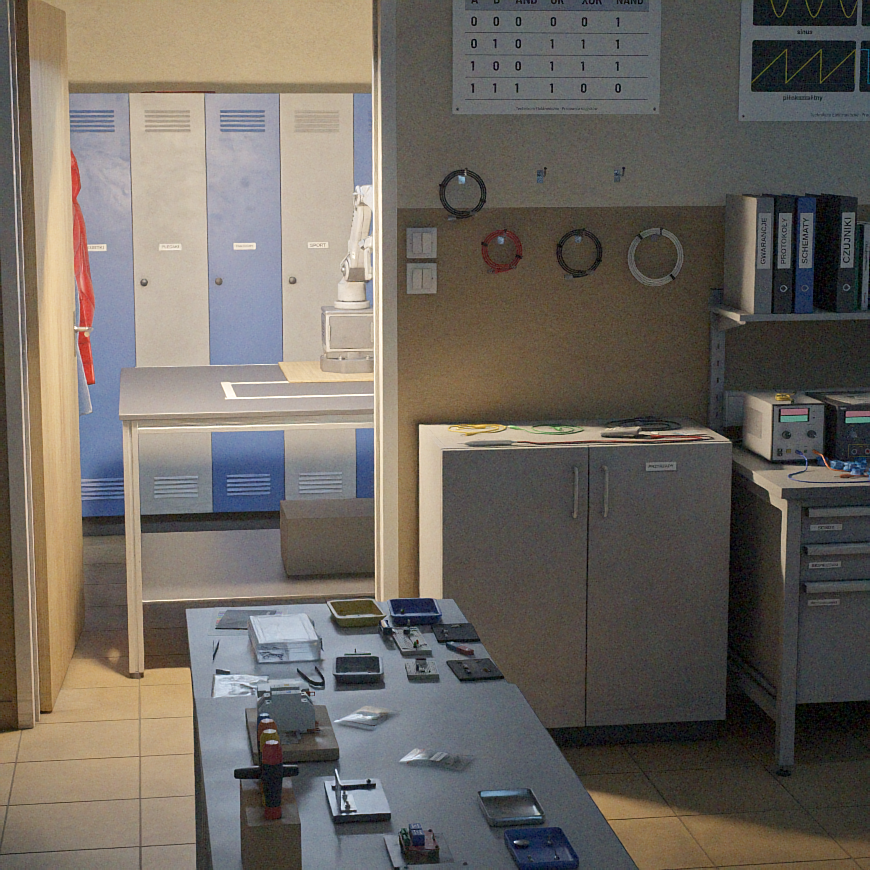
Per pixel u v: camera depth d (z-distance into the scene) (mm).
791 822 4762
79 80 8060
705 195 5546
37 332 5444
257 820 2357
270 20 8138
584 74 5431
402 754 2954
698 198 5544
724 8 5466
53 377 5774
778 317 5289
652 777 5084
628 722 5292
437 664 3505
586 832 2635
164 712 5636
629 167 5499
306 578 6263
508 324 5520
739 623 5538
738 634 5550
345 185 7849
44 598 5570
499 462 5117
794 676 5047
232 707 3188
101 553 7660
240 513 8049
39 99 5527
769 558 5256
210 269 7822
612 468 5167
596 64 5431
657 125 5491
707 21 5464
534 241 5492
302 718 2981
